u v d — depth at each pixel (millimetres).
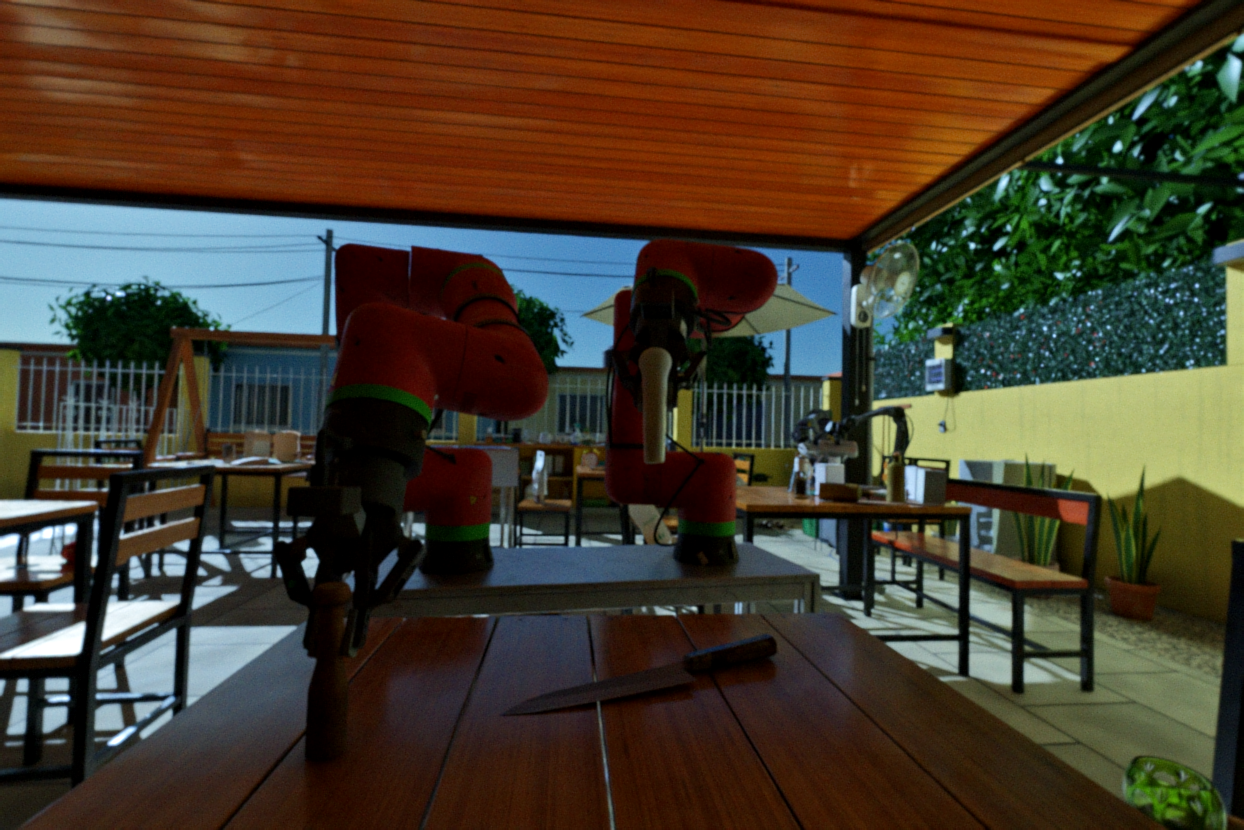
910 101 2065
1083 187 5548
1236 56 4058
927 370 5626
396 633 737
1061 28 1684
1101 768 1698
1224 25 1618
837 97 2052
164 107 2227
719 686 606
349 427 521
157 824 376
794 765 462
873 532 3256
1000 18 1651
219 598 3135
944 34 1702
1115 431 3769
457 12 1681
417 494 1092
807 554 4730
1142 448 3589
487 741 486
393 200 3080
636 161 2571
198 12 1708
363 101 2152
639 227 3352
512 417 662
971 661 2504
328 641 458
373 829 376
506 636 736
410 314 604
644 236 3374
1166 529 3433
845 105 2099
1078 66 1851
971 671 2394
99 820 378
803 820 396
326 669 456
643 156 2523
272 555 3592
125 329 14147
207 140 2478
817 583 1182
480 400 631
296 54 1889
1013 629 2213
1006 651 2635
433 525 1122
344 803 402
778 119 2203
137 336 14472
